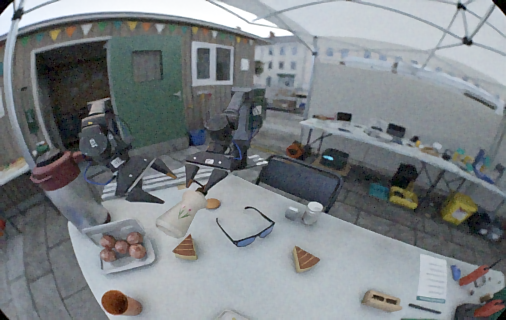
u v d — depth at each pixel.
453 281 0.198
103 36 1.092
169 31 1.695
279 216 0.580
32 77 0.663
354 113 2.141
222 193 0.688
